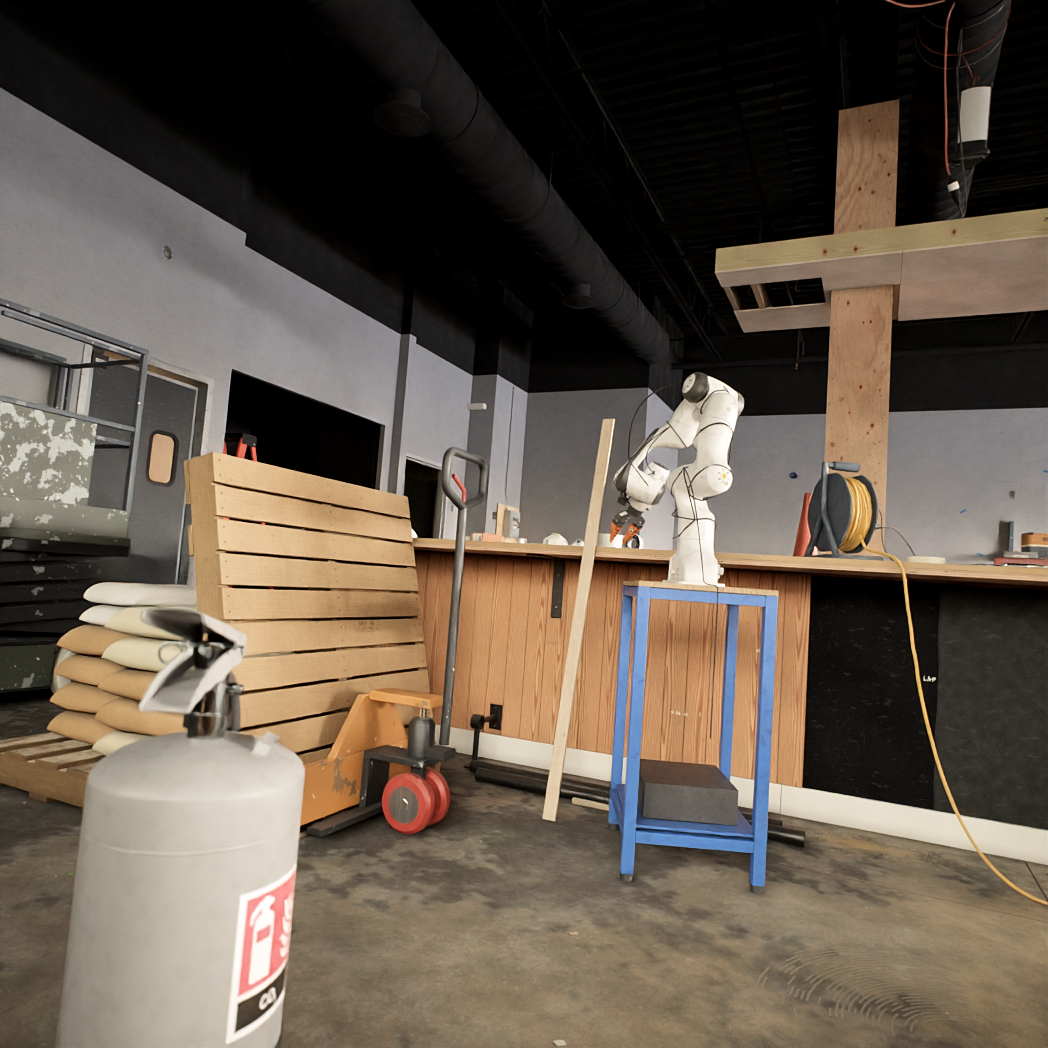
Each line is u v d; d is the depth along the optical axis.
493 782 2.921
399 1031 1.311
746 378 10.578
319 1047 1.252
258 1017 0.687
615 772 2.495
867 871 2.273
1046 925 1.969
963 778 2.582
